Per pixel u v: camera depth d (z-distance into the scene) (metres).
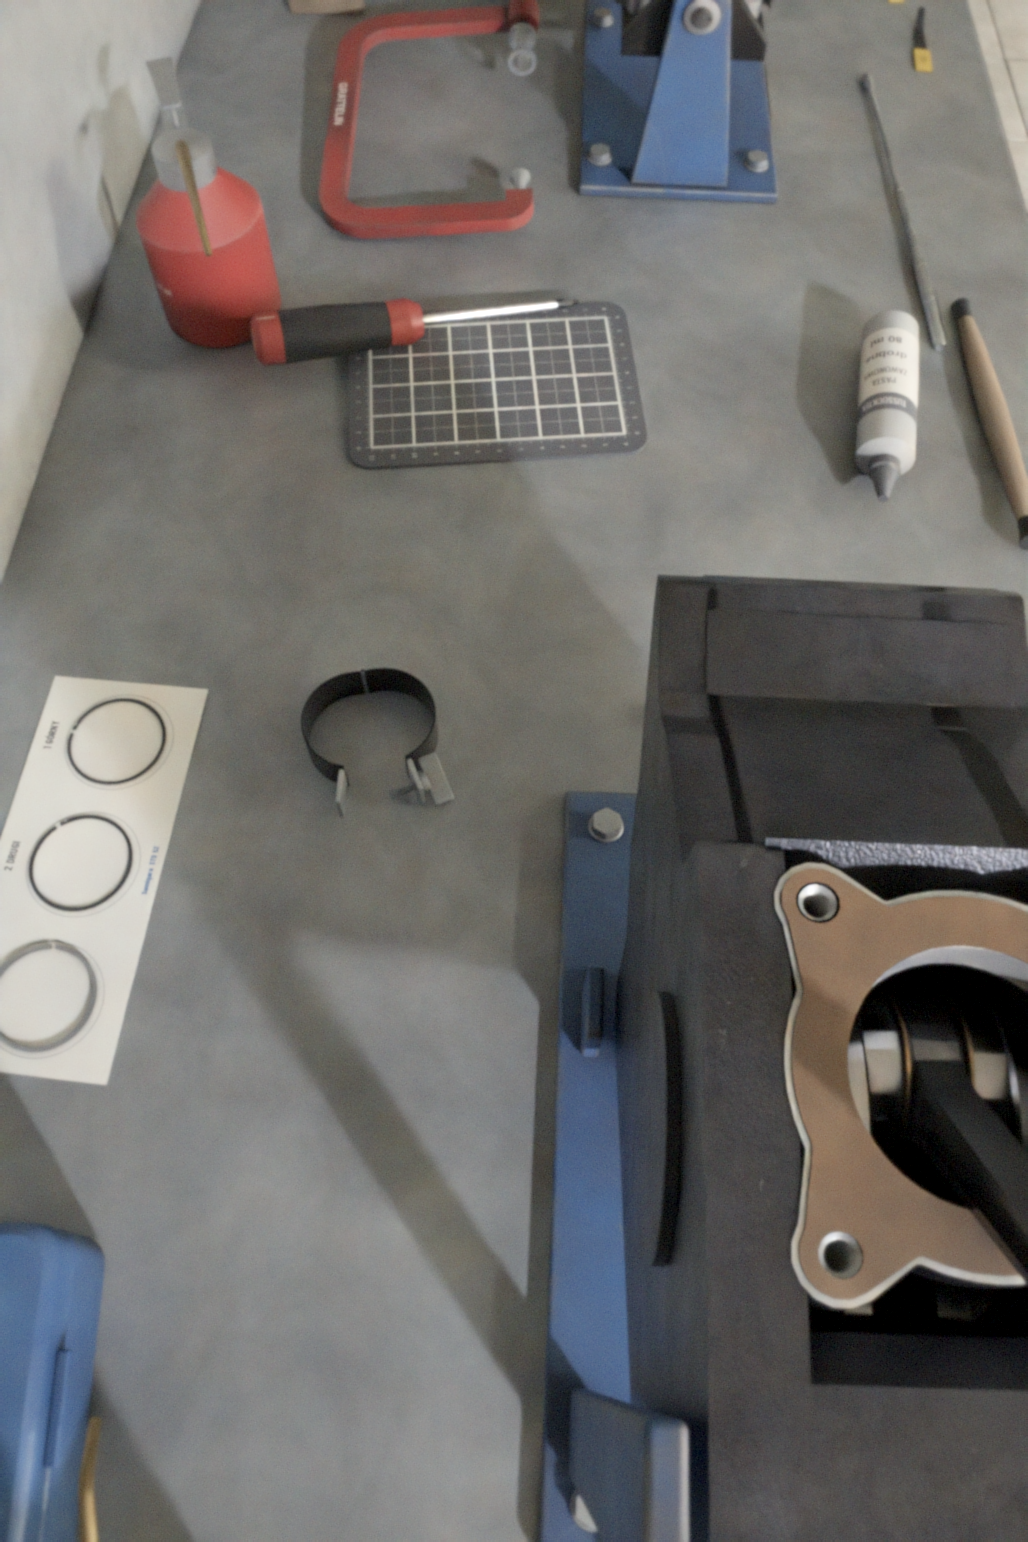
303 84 0.870
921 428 0.703
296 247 0.780
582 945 0.541
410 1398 0.460
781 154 0.829
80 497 0.678
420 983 0.541
